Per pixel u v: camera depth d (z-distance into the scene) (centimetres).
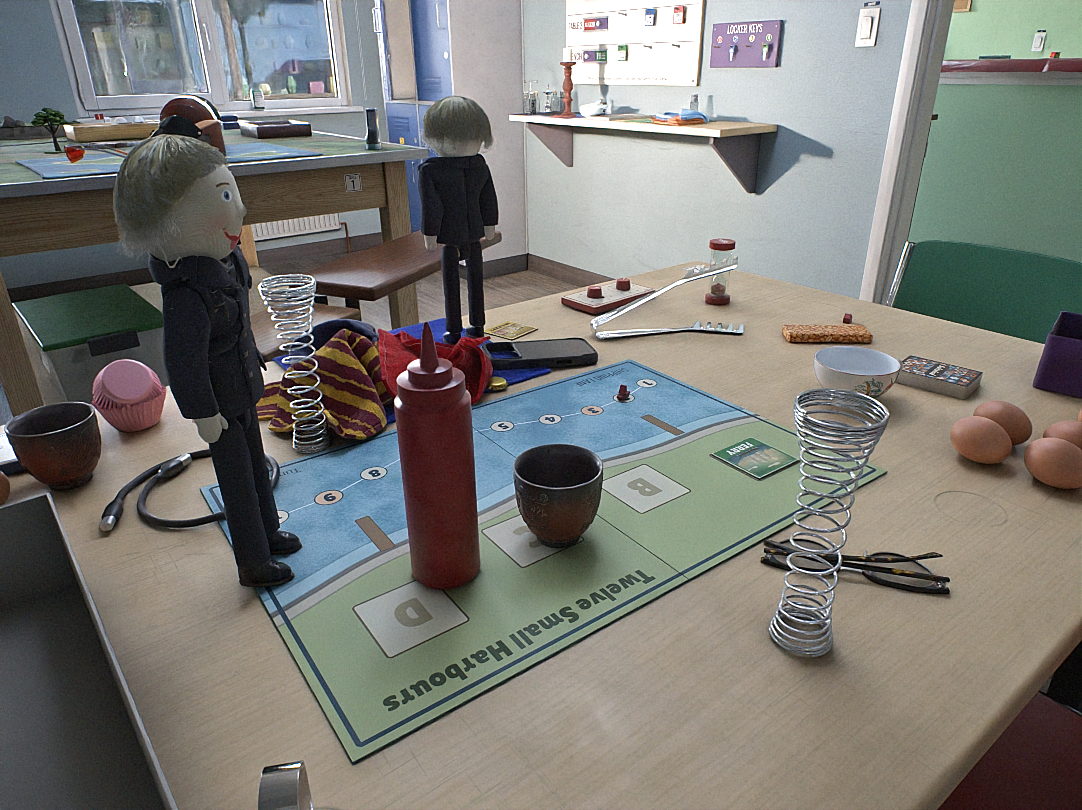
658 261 351.7
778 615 51.3
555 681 48.3
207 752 43.6
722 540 61.9
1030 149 377.3
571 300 121.1
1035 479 70.6
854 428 41.8
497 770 42.2
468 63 370.5
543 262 424.1
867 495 68.4
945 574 57.8
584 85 359.6
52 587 56.7
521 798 40.6
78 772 42.2
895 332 109.1
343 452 76.9
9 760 43.0
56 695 47.5
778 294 127.6
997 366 96.5
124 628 53.4
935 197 420.6
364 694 47.2
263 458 57.6
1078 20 503.9
